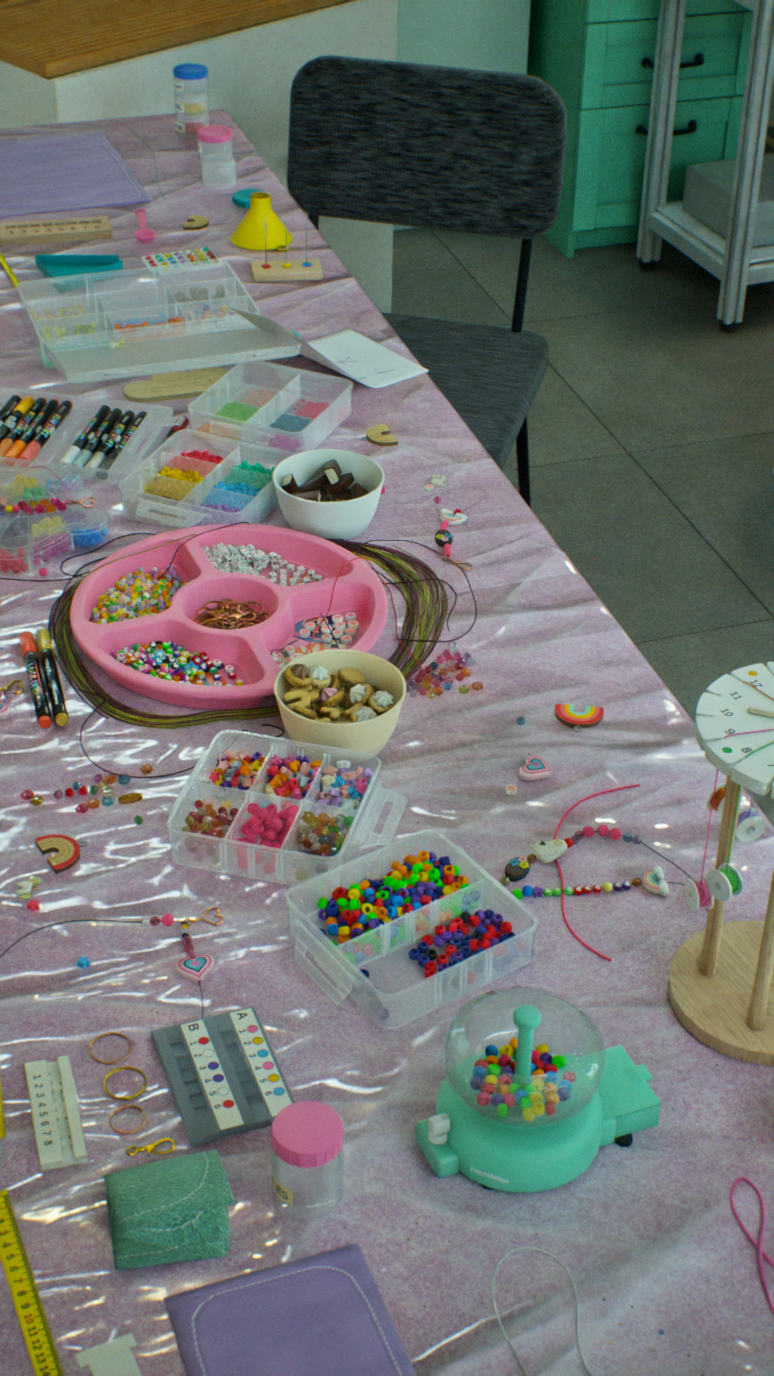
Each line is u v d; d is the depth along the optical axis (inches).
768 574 132.41
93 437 82.72
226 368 89.61
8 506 76.45
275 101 134.83
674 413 151.73
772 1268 48.65
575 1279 48.27
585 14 163.95
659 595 129.96
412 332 120.18
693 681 121.80
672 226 168.66
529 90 114.20
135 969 57.00
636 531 136.79
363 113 117.04
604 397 153.76
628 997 56.43
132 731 66.56
